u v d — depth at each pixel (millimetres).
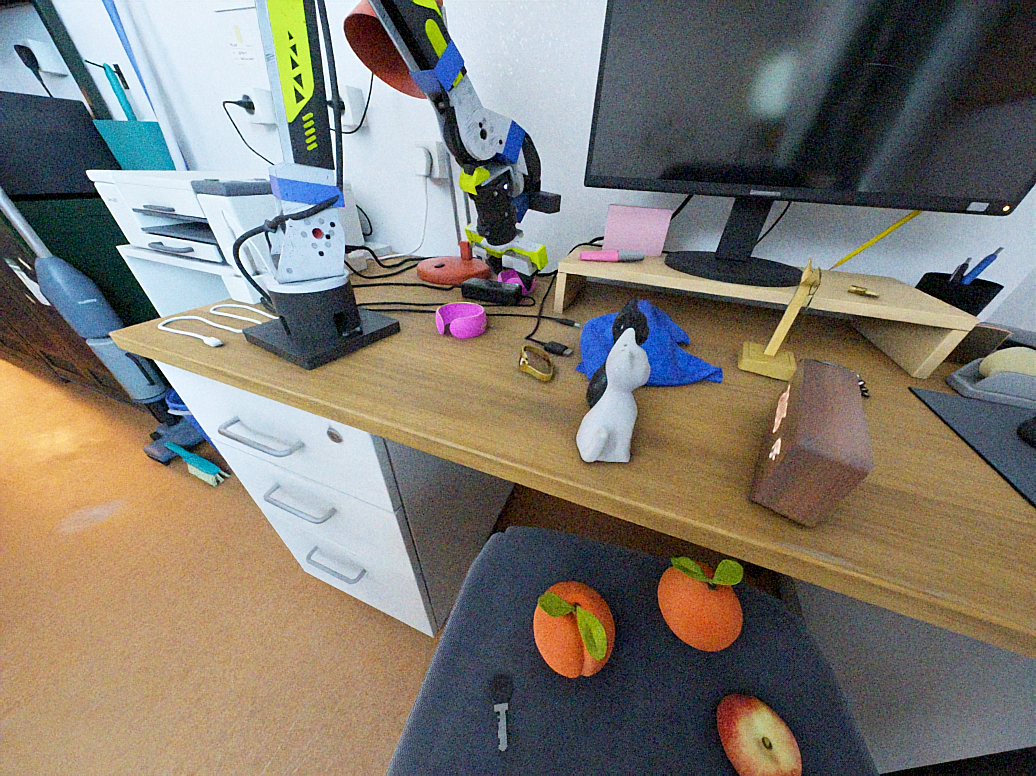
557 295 547
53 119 943
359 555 617
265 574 886
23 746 616
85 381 1416
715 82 395
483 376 386
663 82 412
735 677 354
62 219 983
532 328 507
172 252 696
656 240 567
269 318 494
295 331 404
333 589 863
